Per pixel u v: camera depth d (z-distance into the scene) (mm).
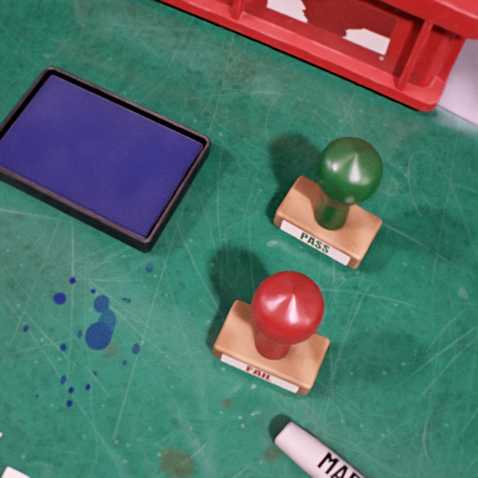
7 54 430
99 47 438
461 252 405
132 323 371
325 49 435
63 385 355
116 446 345
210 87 433
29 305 369
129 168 393
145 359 364
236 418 357
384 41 413
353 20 411
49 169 388
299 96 437
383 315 386
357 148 341
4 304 368
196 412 356
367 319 384
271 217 402
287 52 442
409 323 385
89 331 366
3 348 359
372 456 355
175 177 393
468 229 411
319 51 435
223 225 398
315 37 433
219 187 407
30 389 352
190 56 441
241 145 419
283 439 343
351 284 391
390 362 375
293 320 307
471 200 419
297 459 341
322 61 436
